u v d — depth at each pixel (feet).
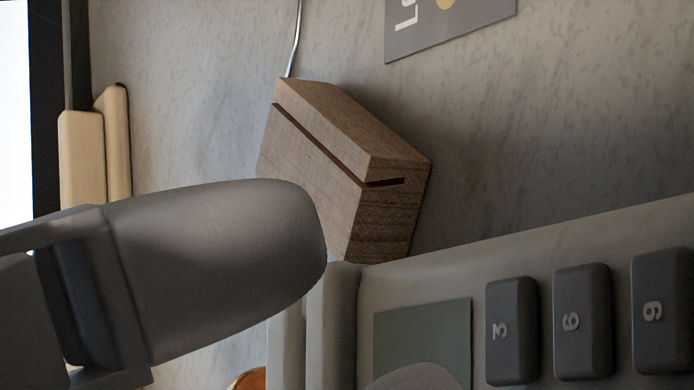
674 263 0.703
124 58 1.742
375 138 1.146
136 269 0.729
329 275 0.992
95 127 1.687
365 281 0.992
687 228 0.718
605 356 0.749
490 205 1.052
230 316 0.749
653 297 0.713
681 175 0.880
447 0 1.119
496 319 0.826
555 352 0.777
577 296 0.765
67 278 0.761
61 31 1.765
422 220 1.131
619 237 0.763
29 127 1.719
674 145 0.888
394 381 0.672
